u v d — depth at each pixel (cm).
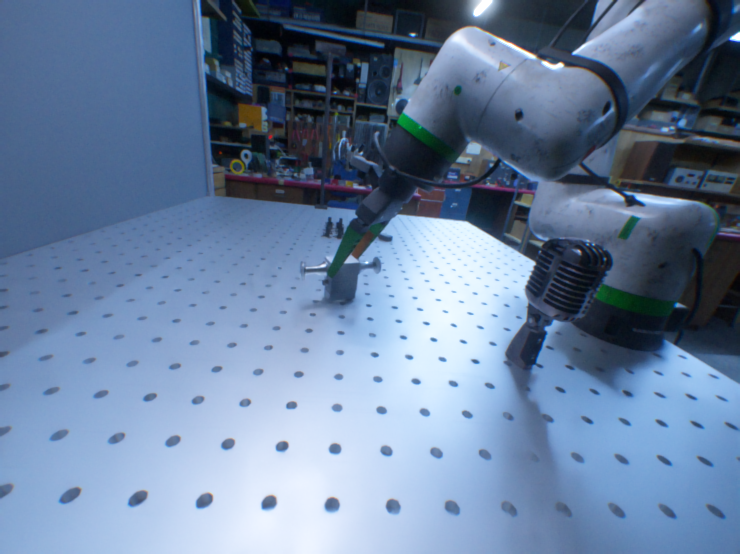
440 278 74.1
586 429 34.0
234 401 32.3
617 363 47.4
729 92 421.6
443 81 36.3
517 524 24.0
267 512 22.8
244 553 20.4
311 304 54.4
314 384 36.0
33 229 63.2
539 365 45.2
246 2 302.9
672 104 447.8
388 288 64.9
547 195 63.2
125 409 29.8
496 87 32.8
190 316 46.5
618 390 41.2
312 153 429.0
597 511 25.6
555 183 61.5
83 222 75.5
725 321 281.4
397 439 30.2
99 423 28.1
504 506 25.9
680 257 46.2
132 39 86.1
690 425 36.3
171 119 108.6
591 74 29.6
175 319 45.4
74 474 23.7
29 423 27.2
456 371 41.2
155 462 25.3
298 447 28.2
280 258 74.7
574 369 44.7
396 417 32.7
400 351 44.1
